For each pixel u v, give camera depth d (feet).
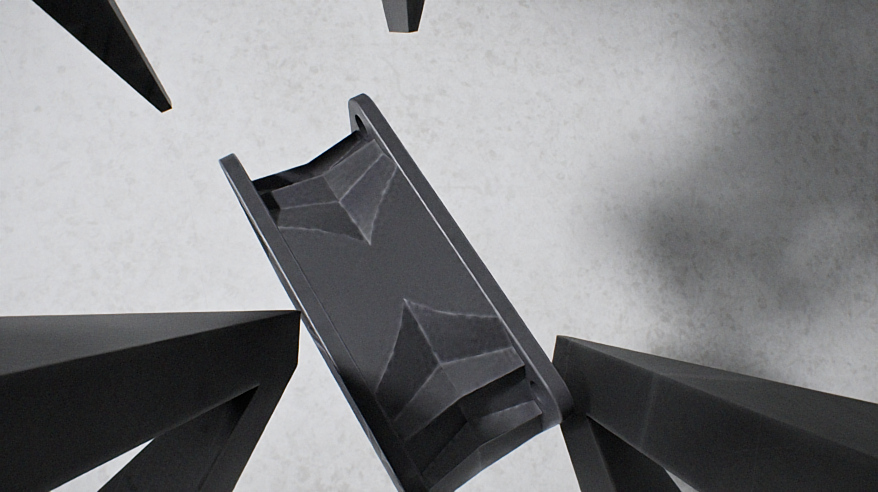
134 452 0.784
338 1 0.953
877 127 1.090
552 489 0.869
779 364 0.969
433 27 0.973
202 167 0.868
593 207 0.963
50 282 0.805
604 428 0.293
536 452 0.875
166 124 0.870
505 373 0.287
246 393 0.288
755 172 1.028
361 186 0.316
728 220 1.001
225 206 0.863
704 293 0.969
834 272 1.018
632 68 1.024
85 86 0.860
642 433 0.241
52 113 0.845
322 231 0.298
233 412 0.277
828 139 1.067
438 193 0.922
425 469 0.288
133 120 0.863
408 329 0.284
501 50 0.987
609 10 1.037
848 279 1.020
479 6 0.995
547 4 1.018
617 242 0.959
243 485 0.800
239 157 0.879
